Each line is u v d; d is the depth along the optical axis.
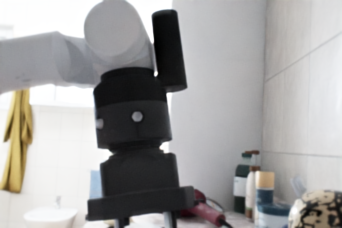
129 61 0.424
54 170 3.458
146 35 0.428
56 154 3.471
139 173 0.412
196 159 1.352
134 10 0.404
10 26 3.652
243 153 1.242
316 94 0.876
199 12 1.397
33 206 3.428
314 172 0.862
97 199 0.399
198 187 1.344
